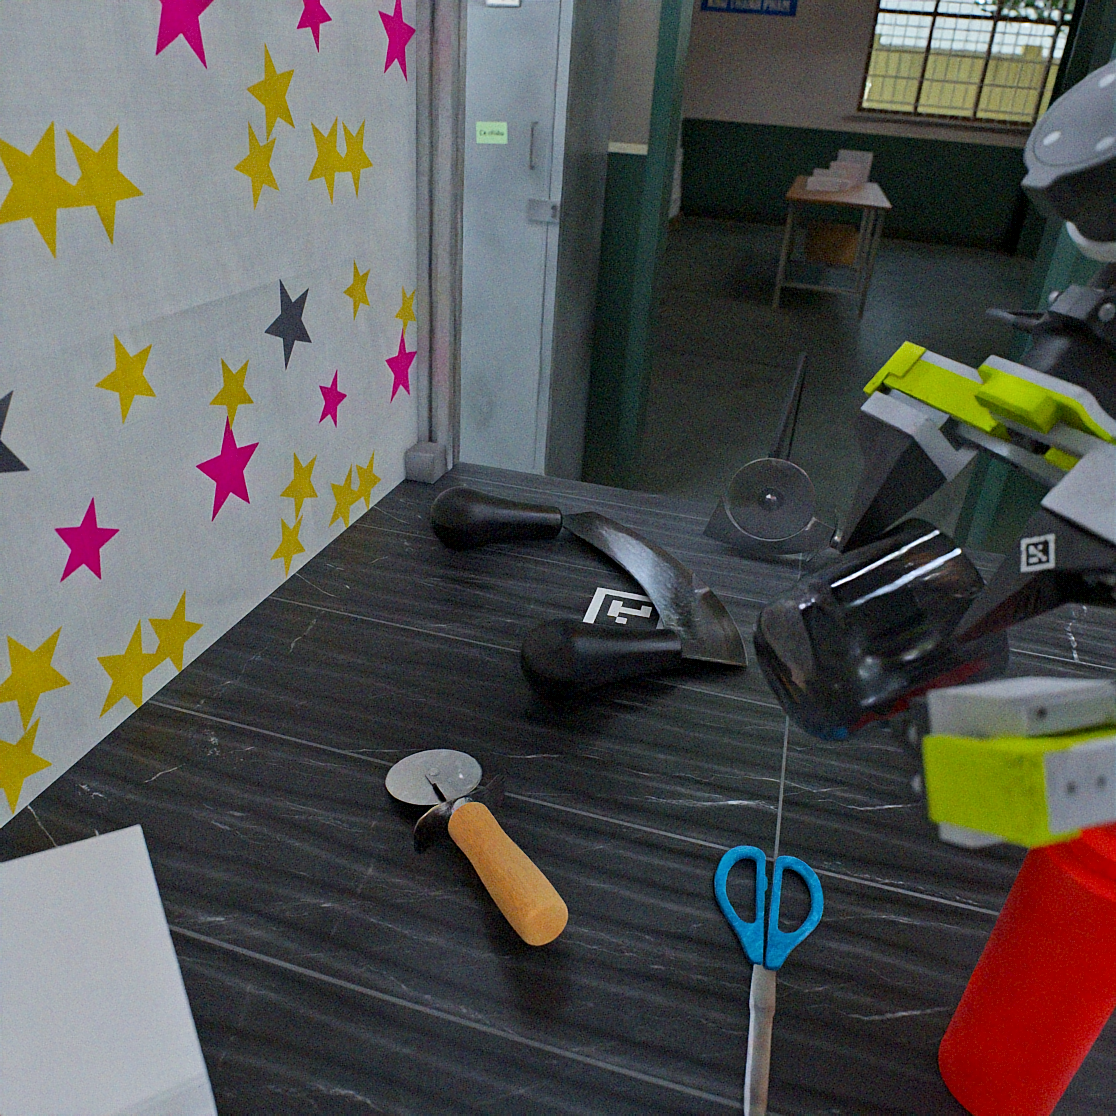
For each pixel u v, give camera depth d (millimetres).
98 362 541
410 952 475
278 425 755
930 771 222
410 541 902
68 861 351
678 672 726
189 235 600
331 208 771
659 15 2224
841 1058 435
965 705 227
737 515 921
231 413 686
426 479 1033
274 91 659
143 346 577
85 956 311
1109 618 852
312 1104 399
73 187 496
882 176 10225
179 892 499
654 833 565
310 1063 416
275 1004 442
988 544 2584
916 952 494
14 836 525
